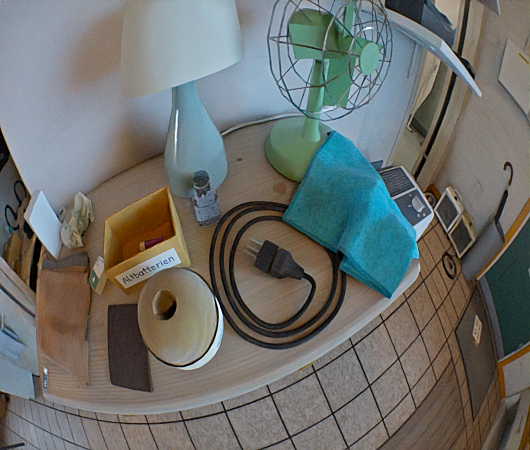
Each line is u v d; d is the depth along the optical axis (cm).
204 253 27.5
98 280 21.9
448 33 13.8
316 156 32.9
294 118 39.5
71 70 14.4
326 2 26.7
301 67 38.2
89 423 41.7
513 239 51.5
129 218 24.5
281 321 23.6
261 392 72.6
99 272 22.5
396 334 84.1
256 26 28.3
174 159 27.2
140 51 12.6
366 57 17.9
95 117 24.8
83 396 13.3
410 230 26.4
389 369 75.2
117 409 14.9
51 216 21.5
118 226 24.1
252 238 27.4
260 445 59.4
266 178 34.7
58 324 16.0
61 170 25.1
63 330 15.8
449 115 87.7
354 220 26.7
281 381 75.4
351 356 80.4
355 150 35.2
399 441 51.6
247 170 35.4
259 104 41.7
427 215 52.7
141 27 10.9
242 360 21.1
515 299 44.6
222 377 19.9
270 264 25.8
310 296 24.2
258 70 35.7
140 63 13.4
